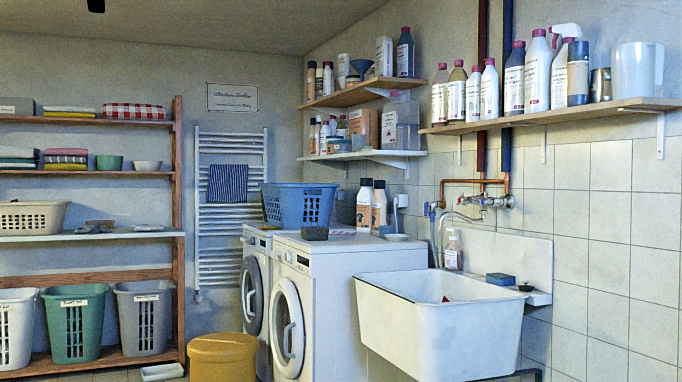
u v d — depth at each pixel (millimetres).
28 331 3406
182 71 4019
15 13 3221
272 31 3594
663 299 1490
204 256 4040
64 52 3741
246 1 2980
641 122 1552
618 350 1625
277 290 2624
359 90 2798
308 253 2332
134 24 3443
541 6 1914
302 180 4367
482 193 2204
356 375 2384
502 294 1976
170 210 4015
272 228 3031
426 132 2299
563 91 1667
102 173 3567
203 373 2710
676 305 1456
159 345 3663
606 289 1664
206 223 4032
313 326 2307
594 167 1703
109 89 3847
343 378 2361
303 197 3047
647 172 1533
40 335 3735
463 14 2343
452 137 2425
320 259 2311
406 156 2766
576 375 1775
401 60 2642
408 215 2791
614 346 1638
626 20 1595
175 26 3485
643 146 1545
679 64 1446
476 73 2070
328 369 2337
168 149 3999
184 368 3605
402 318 1851
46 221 3379
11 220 3534
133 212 3925
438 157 2528
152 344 3711
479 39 2179
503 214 2105
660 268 1498
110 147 3860
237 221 4105
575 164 1774
